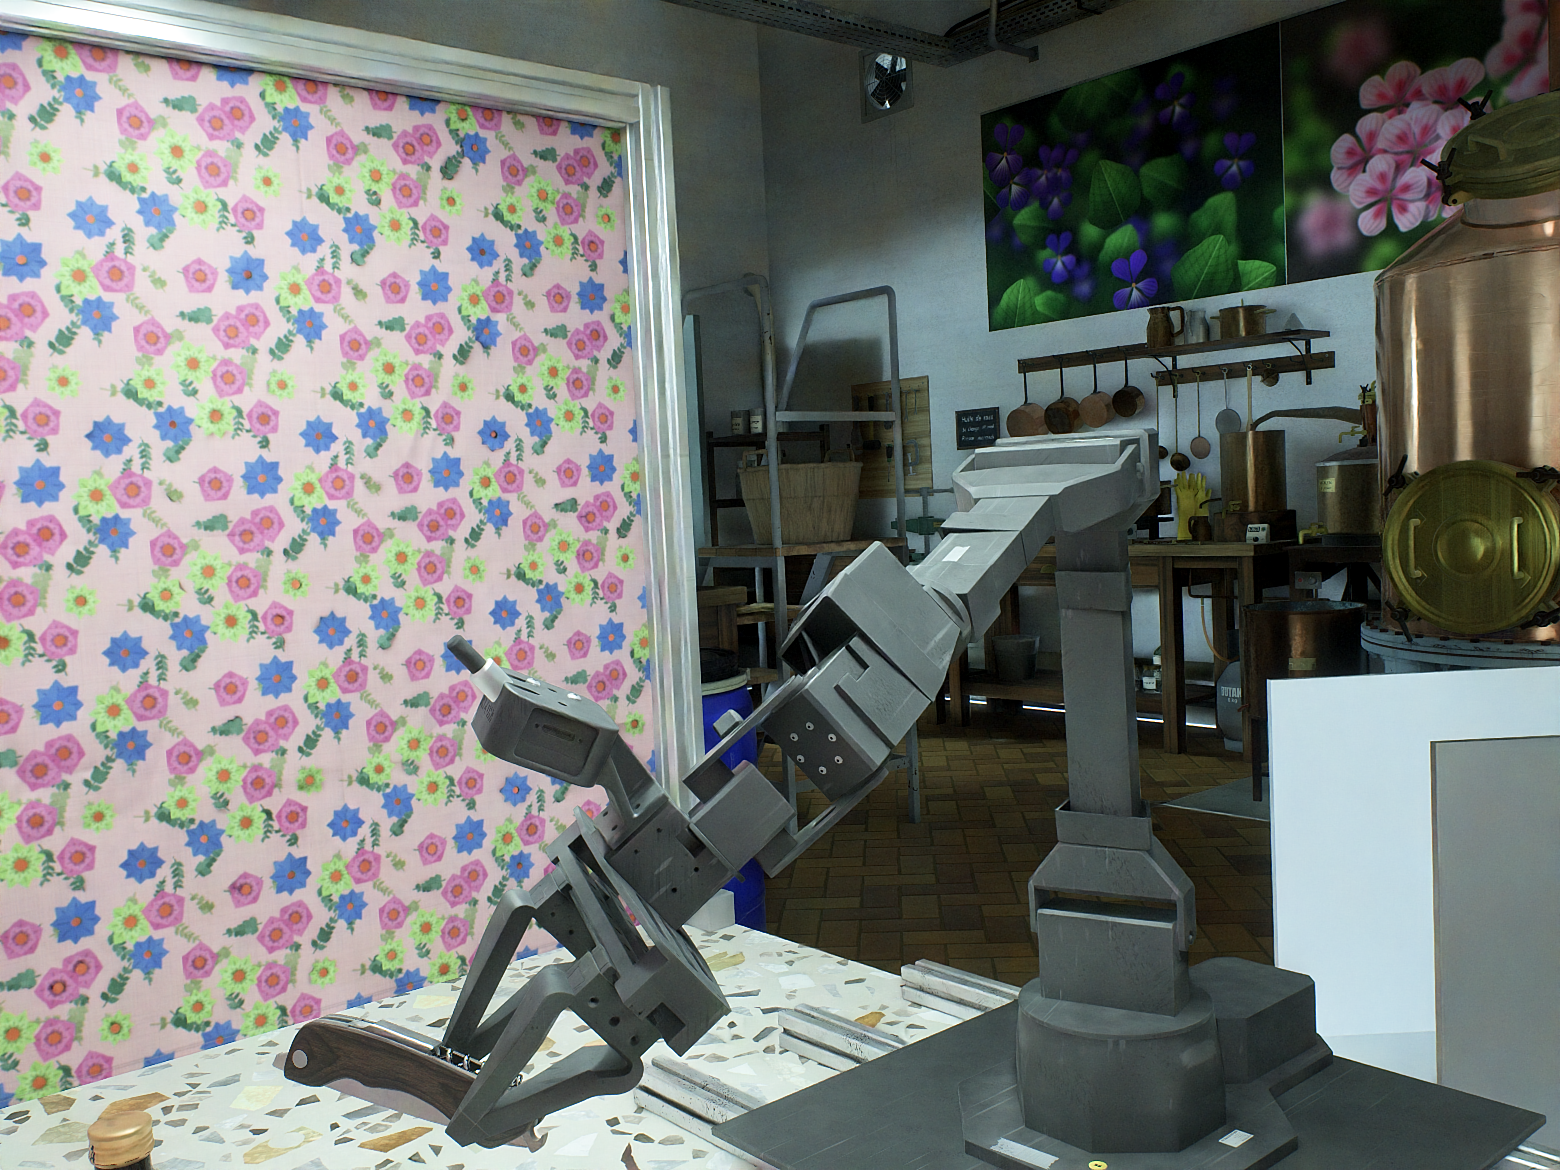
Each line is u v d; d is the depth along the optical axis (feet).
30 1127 3.509
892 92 25.305
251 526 4.029
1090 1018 2.866
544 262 4.645
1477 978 5.677
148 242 3.834
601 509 4.807
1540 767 5.622
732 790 1.868
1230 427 20.570
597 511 4.796
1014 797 17.078
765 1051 3.760
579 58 25.148
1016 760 19.340
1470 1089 5.706
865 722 1.892
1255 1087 3.052
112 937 3.801
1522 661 12.638
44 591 3.679
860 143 25.880
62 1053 3.725
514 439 4.582
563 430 4.703
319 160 4.143
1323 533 17.352
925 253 24.869
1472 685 7.529
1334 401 19.328
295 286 4.102
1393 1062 7.269
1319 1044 3.263
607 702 4.835
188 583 3.917
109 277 3.771
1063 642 2.899
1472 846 5.643
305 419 4.127
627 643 4.885
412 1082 1.857
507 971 4.515
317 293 4.145
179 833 3.912
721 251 27.322
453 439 4.440
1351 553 16.952
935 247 24.678
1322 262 19.287
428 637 4.394
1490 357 12.823
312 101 4.126
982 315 23.985
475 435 4.490
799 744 1.902
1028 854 14.406
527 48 24.454
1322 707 7.537
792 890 13.519
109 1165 2.384
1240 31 19.924
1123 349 21.480
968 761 19.437
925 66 24.524
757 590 17.777
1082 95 22.064
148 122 3.829
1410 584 12.855
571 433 4.724
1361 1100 3.029
